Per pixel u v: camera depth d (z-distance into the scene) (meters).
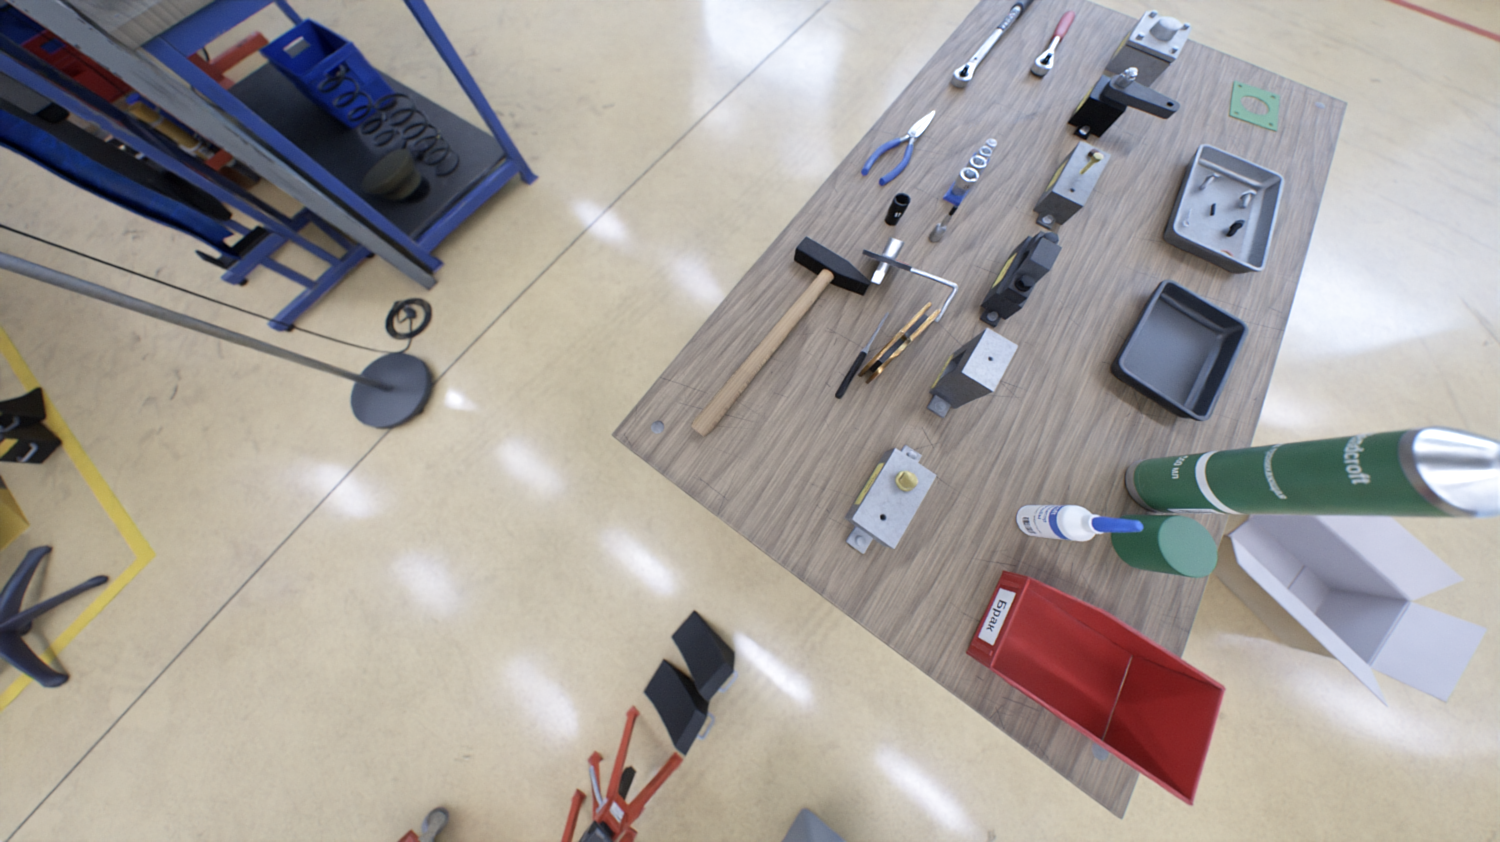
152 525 1.241
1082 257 0.473
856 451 0.407
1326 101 0.551
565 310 1.445
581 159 1.676
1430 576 0.922
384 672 1.096
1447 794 0.935
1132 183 0.508
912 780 0.991
